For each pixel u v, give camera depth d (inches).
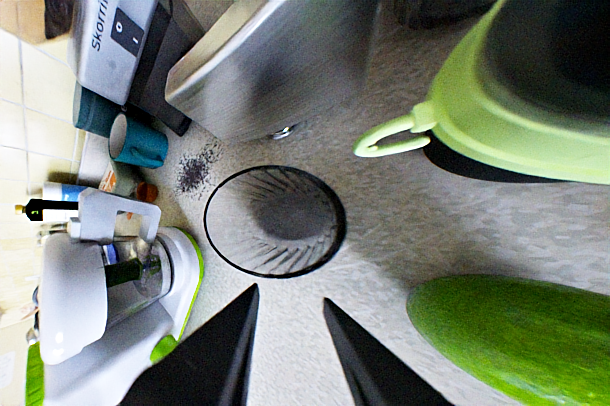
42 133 14.55
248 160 6.88
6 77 10.98
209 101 4.06
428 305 2.92
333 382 4.79
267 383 6.18
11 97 11.86
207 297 8.46
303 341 5.35
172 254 7.66
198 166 9.08
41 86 12.02
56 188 16.66
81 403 5.53
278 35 2.62
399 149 3.11
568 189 2.68
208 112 4.52
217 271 8.00
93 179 20.34
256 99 3.95
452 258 3.43
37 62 10.97
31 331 30.45
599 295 2.08
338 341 2.04
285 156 5.83
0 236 23.01
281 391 5.82
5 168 15.75
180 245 8.03
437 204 3.57
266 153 6.32
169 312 8.61
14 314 57.18
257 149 6.59
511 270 3.00
